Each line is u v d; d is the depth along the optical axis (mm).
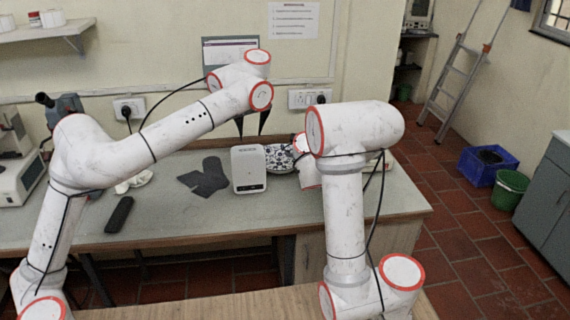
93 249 1055
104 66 1281
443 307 1758
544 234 1954
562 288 1835
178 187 1318
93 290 1771
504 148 2816
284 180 1378
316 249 1280
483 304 1768
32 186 1248
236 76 839
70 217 732
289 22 1321
